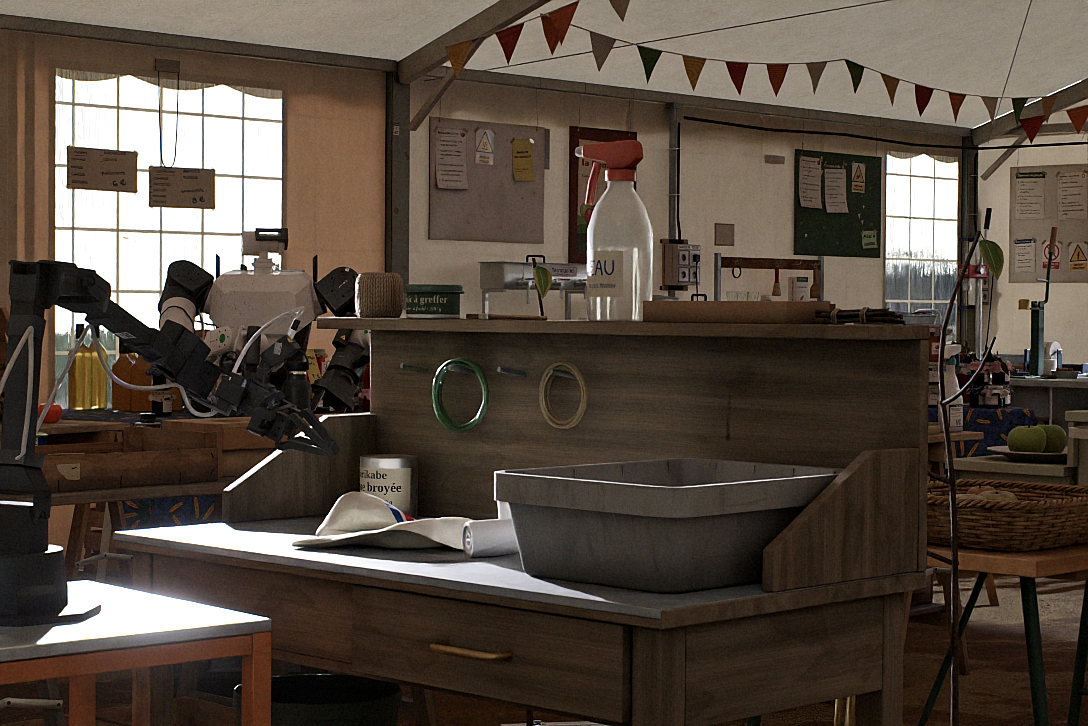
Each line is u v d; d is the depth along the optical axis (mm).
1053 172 13293
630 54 10771
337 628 2810
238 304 5571
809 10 10661
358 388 7538
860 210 12848
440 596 2632
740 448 2932
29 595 2613
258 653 2633
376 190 10103
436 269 10401
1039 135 13379
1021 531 3274
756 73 11526
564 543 2594
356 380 5349
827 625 2627
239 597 2959
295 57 9665
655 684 2408
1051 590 8587
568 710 2487
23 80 8723
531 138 10818
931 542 3388
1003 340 13588
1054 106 13195
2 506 2653
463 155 10480
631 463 2841
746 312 2801
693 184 11764
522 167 10774
